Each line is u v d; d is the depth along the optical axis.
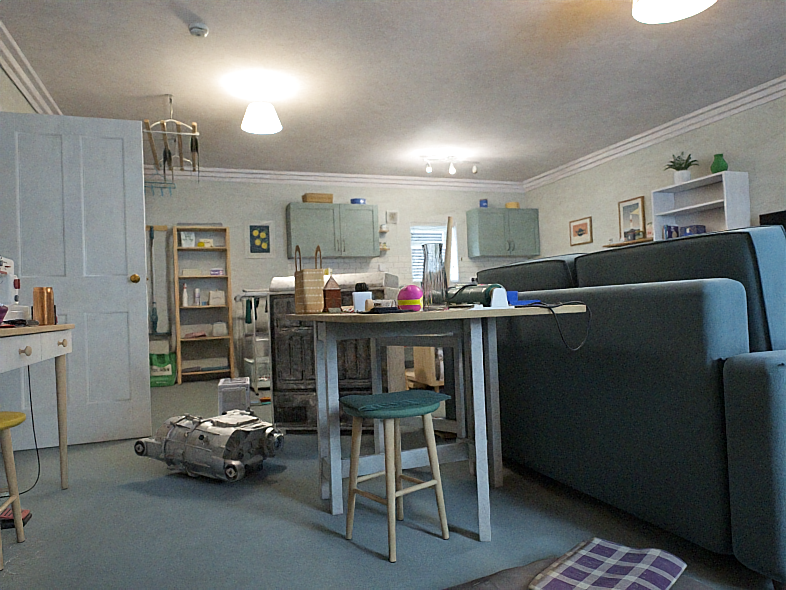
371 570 1.588
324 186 7.009
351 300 3.296
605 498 1.861
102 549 1.808
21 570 1.680
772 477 1.316
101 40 3.406
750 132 4.761
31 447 3.245
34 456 3.094
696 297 1.495
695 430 1.511
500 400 2.479
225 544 1.808
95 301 3.385
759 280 1.536
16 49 3.398
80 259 3.366
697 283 1.507
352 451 1.805
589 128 5.562
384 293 3.255
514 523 1.883
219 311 6.526
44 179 3.326
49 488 2.491
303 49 3.631
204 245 6.265
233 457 2.441
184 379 6.355
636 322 1.701
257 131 4.323
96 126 3.421
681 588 1.285
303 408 3.344
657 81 4.417
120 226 3.458
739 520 1.396
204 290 6.477
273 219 6.778
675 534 1.607
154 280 6.232
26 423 3.241
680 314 1.546
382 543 1.767
